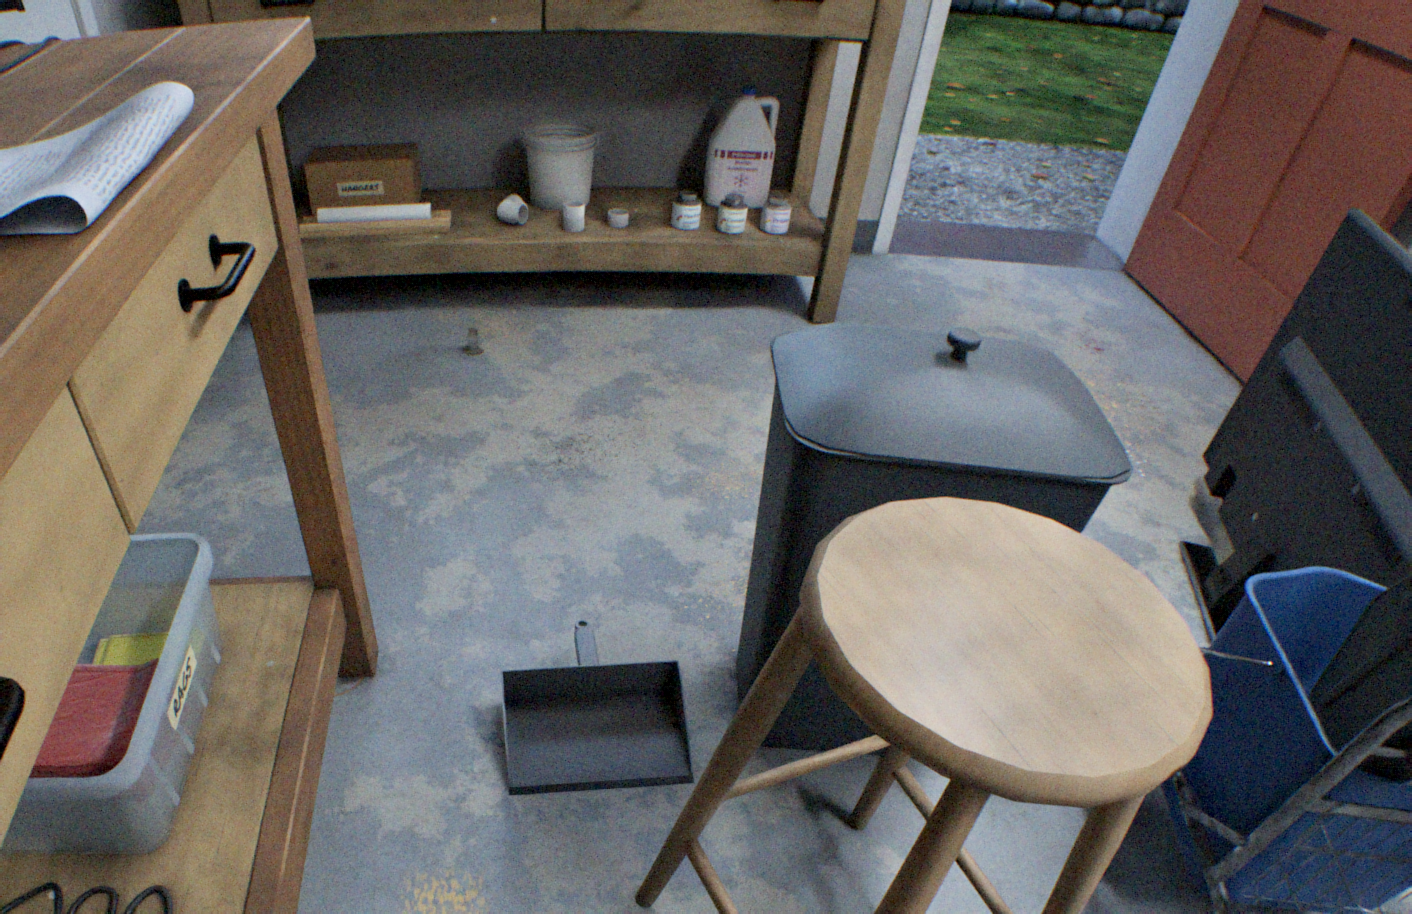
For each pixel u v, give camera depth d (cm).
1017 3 553.4
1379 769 81.2
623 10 168.0
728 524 169.7
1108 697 59.0
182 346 64.8
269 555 165.4
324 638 122.7
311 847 125.4
